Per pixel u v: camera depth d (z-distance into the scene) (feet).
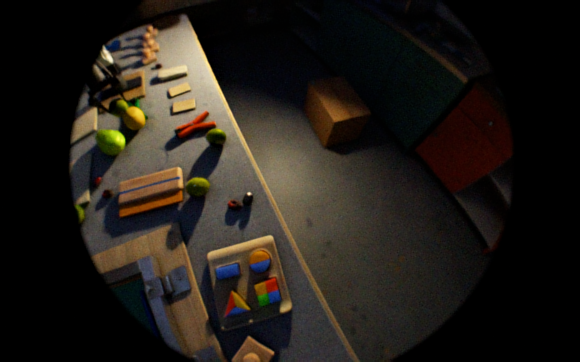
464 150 4.201
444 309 3.734
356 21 5.337
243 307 1.324
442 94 4.045
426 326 3.555
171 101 2.453
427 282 4.074
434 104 4.317
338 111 4.990
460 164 4.410
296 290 1.505
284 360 1.237
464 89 3.682
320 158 5.602
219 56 7.842
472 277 4.102
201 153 2.085
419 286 4.027
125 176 1.875
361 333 3.521
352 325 3.599
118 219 1.649
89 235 1.524
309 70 7.711
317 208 4.840
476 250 4.477
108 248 1.504
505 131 3.154
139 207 1.675
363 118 5.146
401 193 5.217
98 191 1.759
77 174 1.779
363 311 3.745
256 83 7.068
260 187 1.937
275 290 1.399
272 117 6.270
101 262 1.395
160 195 1.754
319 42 7.271
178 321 1.277
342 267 4.186
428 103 4.449
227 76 7.177
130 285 1.341
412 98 4.798
